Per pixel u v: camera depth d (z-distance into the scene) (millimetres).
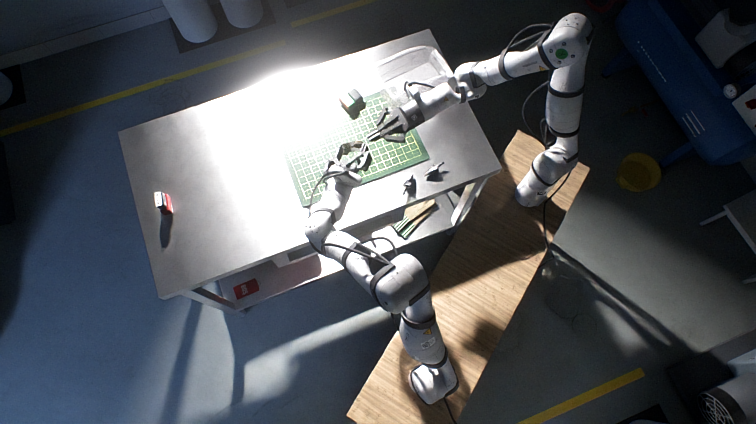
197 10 2599
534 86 2735
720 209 2497
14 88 2713
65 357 2248
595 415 2174
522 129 2645
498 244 1677
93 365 2237
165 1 2508
